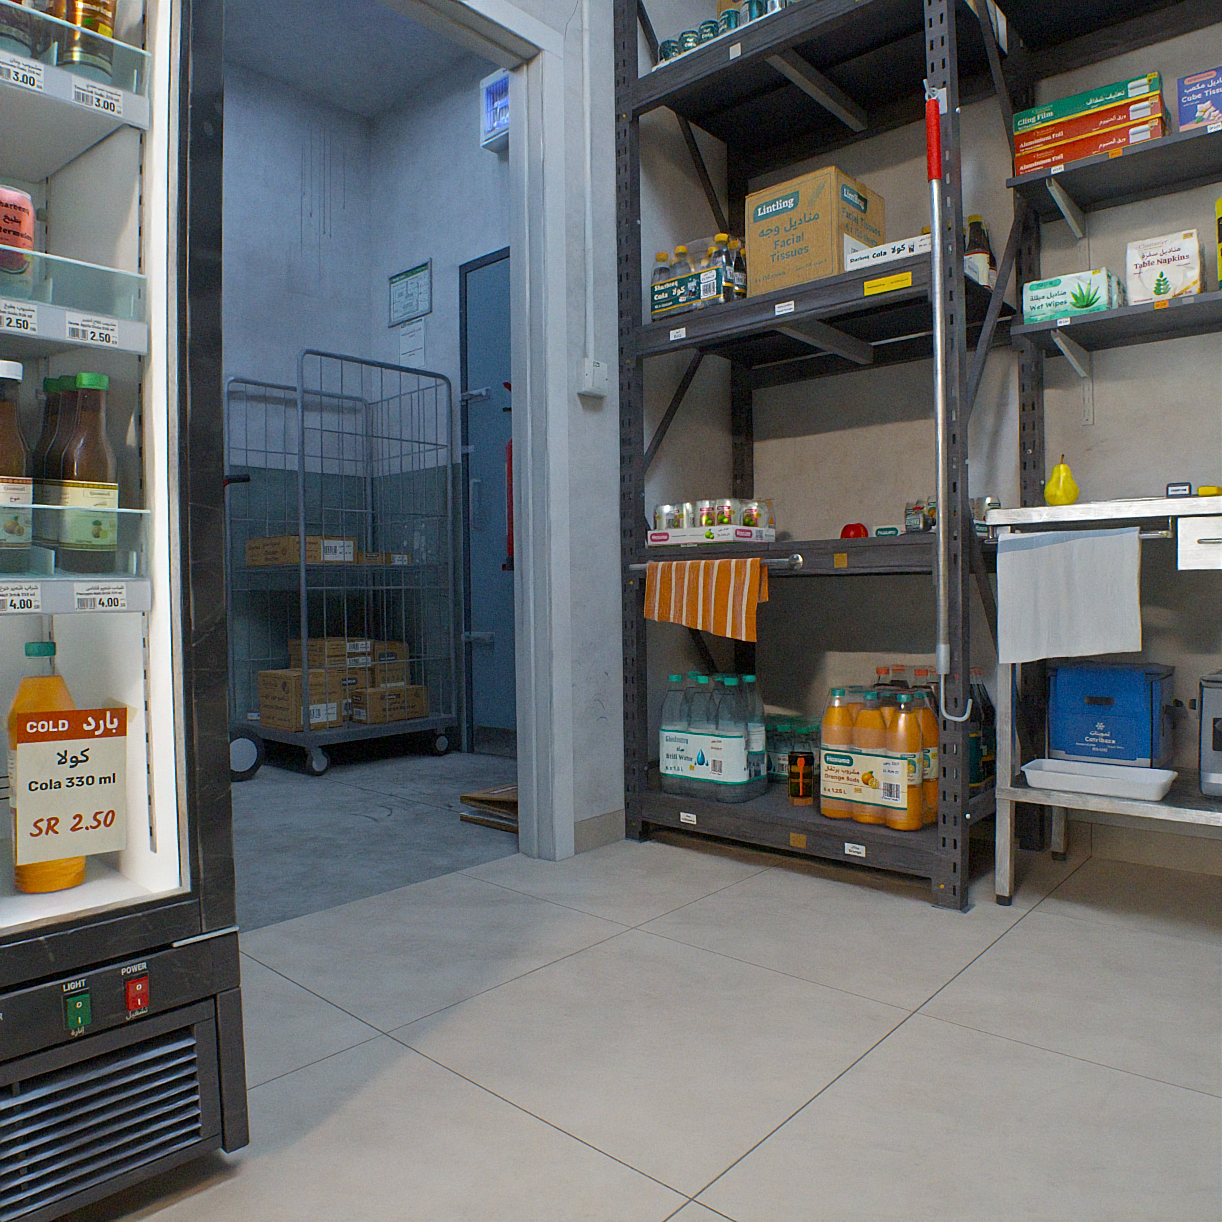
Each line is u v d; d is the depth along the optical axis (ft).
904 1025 4.578
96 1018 2.978
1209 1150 3.401
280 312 13.023
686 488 8.925
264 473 12.876
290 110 13.062
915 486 8.347
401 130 13.543
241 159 12.522
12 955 2.789
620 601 8.206
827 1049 4.358
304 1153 3.551
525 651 7.655
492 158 12.160
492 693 12.444
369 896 6.722
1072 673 6.547
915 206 8.246
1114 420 7.191
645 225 8.440
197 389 3.237
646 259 8.453
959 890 6.182
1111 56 7.065
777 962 5.425
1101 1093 3.861
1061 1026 4.495
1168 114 6.301
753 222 7.291
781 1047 4.391
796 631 9.237
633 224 8.034
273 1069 4.211
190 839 3.235
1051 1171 3.339
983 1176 3.333
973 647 8.027
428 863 7.553
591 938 5.864
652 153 8.512
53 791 2.897
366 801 9.853
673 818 7.873
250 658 12.612
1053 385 7.499
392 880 7.103
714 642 9.290
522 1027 4.645
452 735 13.048
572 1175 3.416
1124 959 5.284
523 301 7.559
